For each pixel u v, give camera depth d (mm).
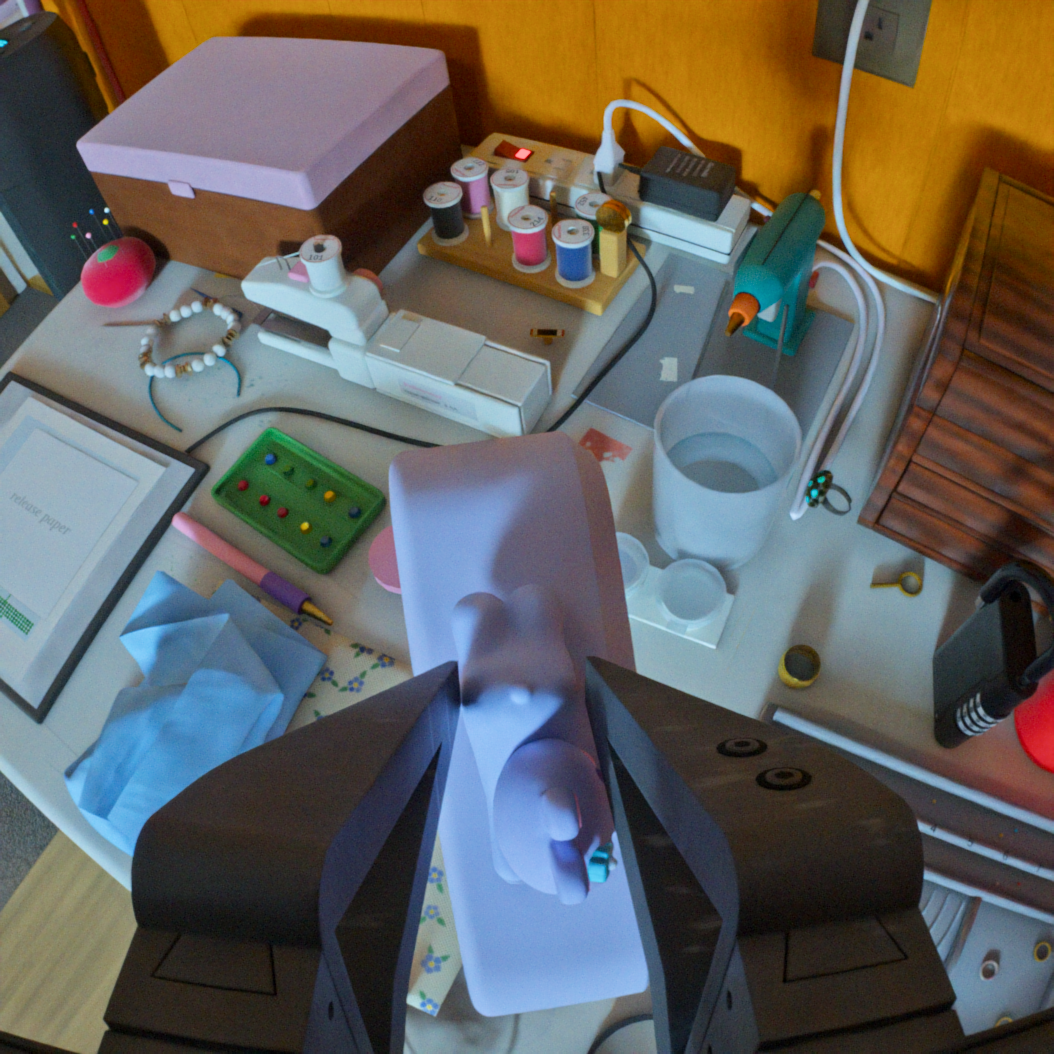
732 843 68
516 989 153
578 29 511
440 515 163
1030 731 351
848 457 461
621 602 167
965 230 383
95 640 449
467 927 153
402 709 112
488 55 570
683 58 492
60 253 714
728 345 508
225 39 580
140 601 427
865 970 60
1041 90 358
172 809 74
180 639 412
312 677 411
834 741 370
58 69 580
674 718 104
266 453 499
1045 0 307
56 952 427
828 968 61
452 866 155
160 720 367
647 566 436
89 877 454
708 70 491
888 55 401
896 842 66
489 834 156
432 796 119
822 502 431
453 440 493
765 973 61
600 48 518
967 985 302
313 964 64
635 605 426
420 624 160
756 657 408
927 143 444
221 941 66
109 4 684
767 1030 56
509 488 165
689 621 403
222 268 586
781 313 476
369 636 435
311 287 469
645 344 514
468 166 552
